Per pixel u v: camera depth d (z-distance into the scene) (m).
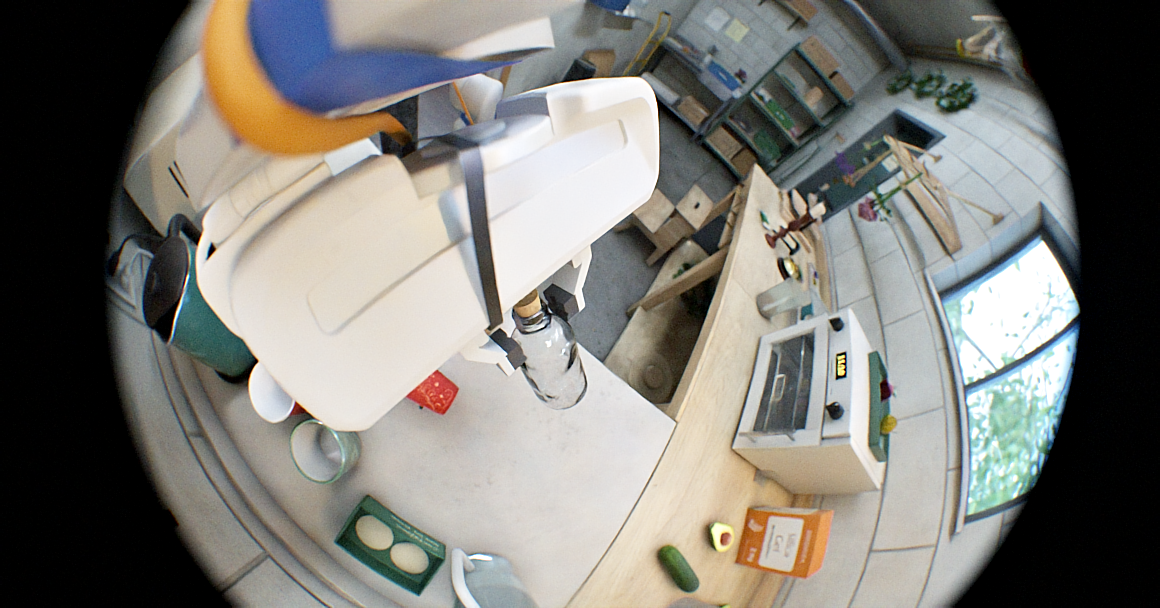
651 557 0.377
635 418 0.498
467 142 0.064
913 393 0.453
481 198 0.072
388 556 0.208
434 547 0.241
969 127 0.426
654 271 1.959
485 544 0.294
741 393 0.647
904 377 0.517
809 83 2.276
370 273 0.066
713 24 2.419
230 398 0.175
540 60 1.612
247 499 0.103
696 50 2.695
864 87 1.848
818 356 0.519
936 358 0.428
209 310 0.124
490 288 0.094
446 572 0.243
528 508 0.351
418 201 0.069
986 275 0.349
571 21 1.440
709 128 3.426
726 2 2.129
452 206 0.080
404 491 0.283
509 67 1.428
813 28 1.783
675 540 0.410
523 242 0.104
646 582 0.345
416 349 0.083
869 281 0.896
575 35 1.618
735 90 2.783
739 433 0.518
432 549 0.233
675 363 1.532
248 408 0.193
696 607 0.293
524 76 1.644
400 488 0.282
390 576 0.180
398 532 0.220
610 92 0.093
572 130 0.099
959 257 0.458
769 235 1.068
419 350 0.084
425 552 0.239
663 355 1.518
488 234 0.081
